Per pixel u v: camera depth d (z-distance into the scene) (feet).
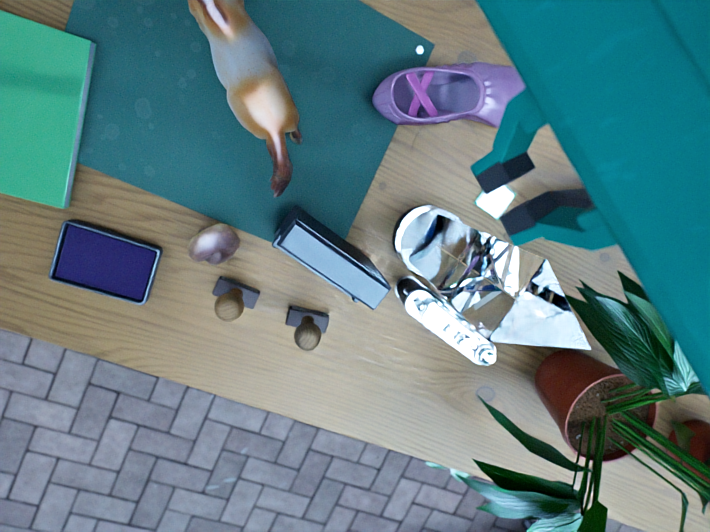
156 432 4.852
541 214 0.526
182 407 4.830
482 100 1.390
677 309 0.390
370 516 5.574
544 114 0.419
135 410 4.755
